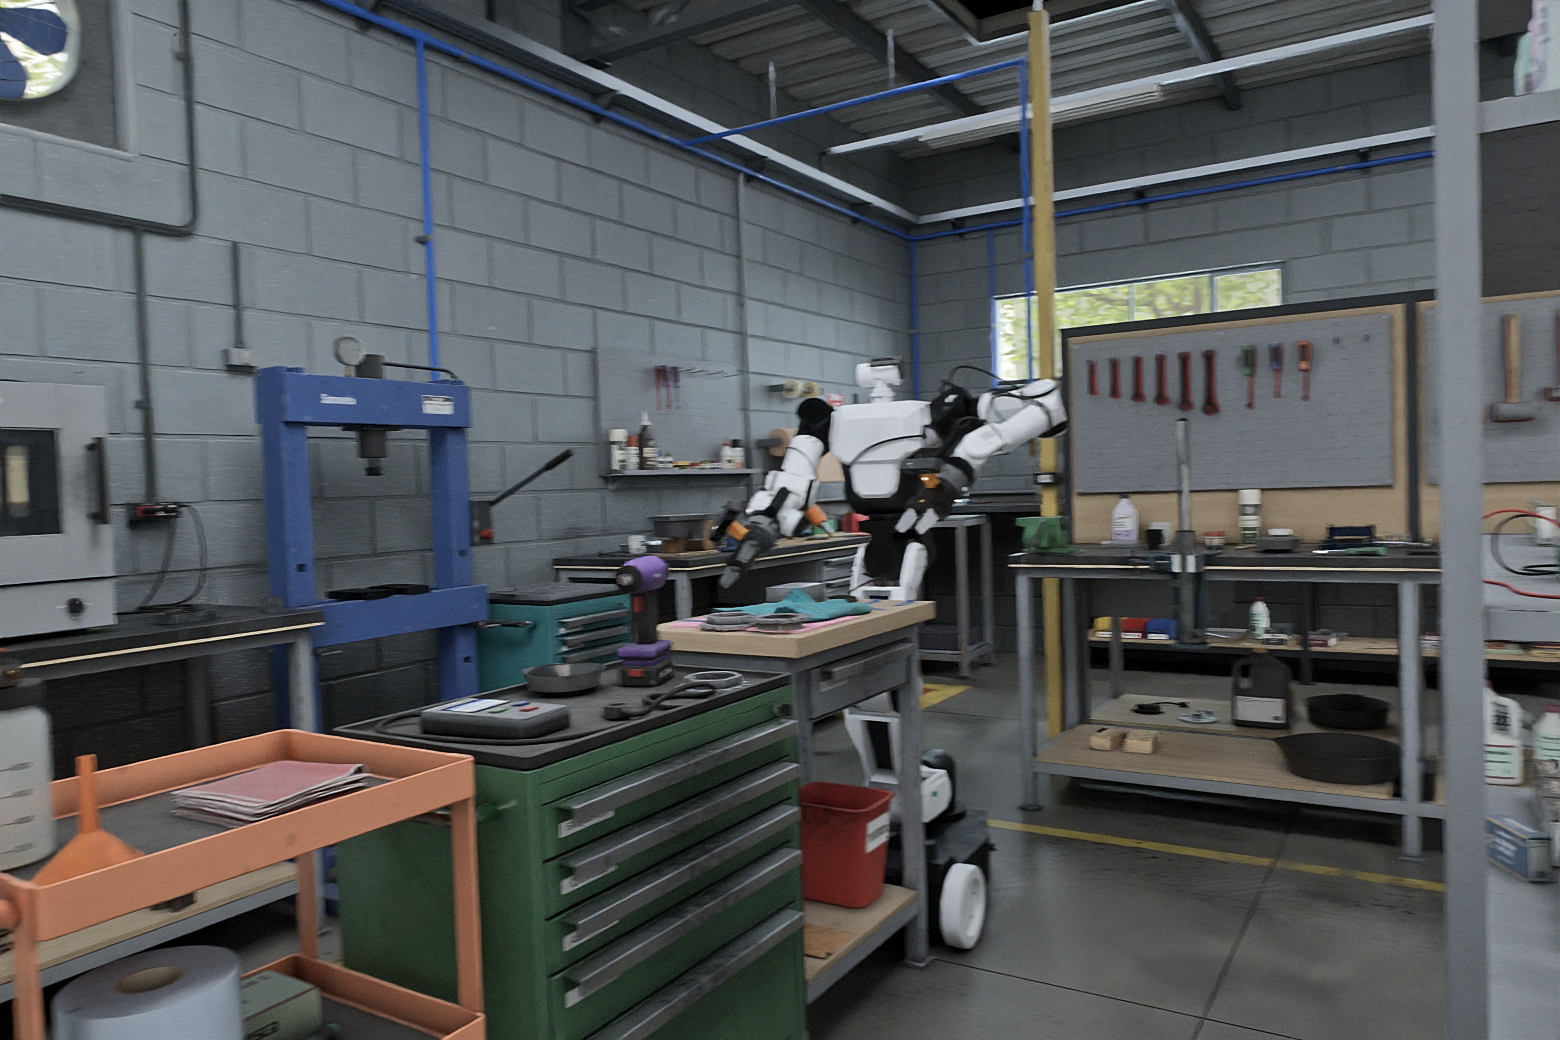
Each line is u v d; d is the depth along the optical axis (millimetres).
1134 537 4023
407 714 1727
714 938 1790
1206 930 2757
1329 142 6099
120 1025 1064
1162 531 3785
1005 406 2734
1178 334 4012
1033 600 7137
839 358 6611
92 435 2510
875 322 7028
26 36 2919
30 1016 961
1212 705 4513
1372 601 6091
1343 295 6097
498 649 3972
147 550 3105
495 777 1470
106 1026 1062
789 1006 1986
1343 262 6090
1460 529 1011
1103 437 4175
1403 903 2883
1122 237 6728
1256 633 6142
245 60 3375
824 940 2325
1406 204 5916
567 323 4587
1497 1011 1188
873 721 2937
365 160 3744
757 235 5848
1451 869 1028
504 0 4304
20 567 2381
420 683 3915
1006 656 7071
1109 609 4331
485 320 4199
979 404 2795
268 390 3099
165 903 2642
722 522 2549
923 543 3057
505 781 1461
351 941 1655
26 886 958
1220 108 6394
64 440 2459
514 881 1460
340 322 3656
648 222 5056
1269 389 3856
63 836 1249
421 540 3927
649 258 5066
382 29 3810
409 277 3896
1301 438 3809
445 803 1332
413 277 3909
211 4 3284
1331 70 6040
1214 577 3445
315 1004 1435
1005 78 5990
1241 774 3480
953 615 7444
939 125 5863
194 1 3240
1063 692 4350
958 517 6295
